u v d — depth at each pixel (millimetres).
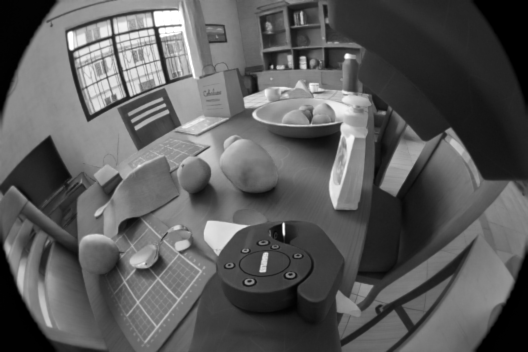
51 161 597
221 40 1988
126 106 793
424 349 76
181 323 134
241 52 2424
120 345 89
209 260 202
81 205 341
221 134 565
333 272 55
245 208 277
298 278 55
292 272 59
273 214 259
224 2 1709
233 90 710
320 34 1715
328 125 357
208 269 192
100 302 131
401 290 600
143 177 319
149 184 322
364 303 498
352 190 222
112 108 1152
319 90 1014
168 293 162
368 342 450
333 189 251
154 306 145
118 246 221
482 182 132
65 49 463
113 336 96
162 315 137
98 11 534
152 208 296
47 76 415
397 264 346
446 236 191
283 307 50
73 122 823
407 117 74
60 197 685
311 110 519
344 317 592
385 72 71
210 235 221
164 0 1047
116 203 265
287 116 426
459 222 165
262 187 276
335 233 215
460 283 119
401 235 485
